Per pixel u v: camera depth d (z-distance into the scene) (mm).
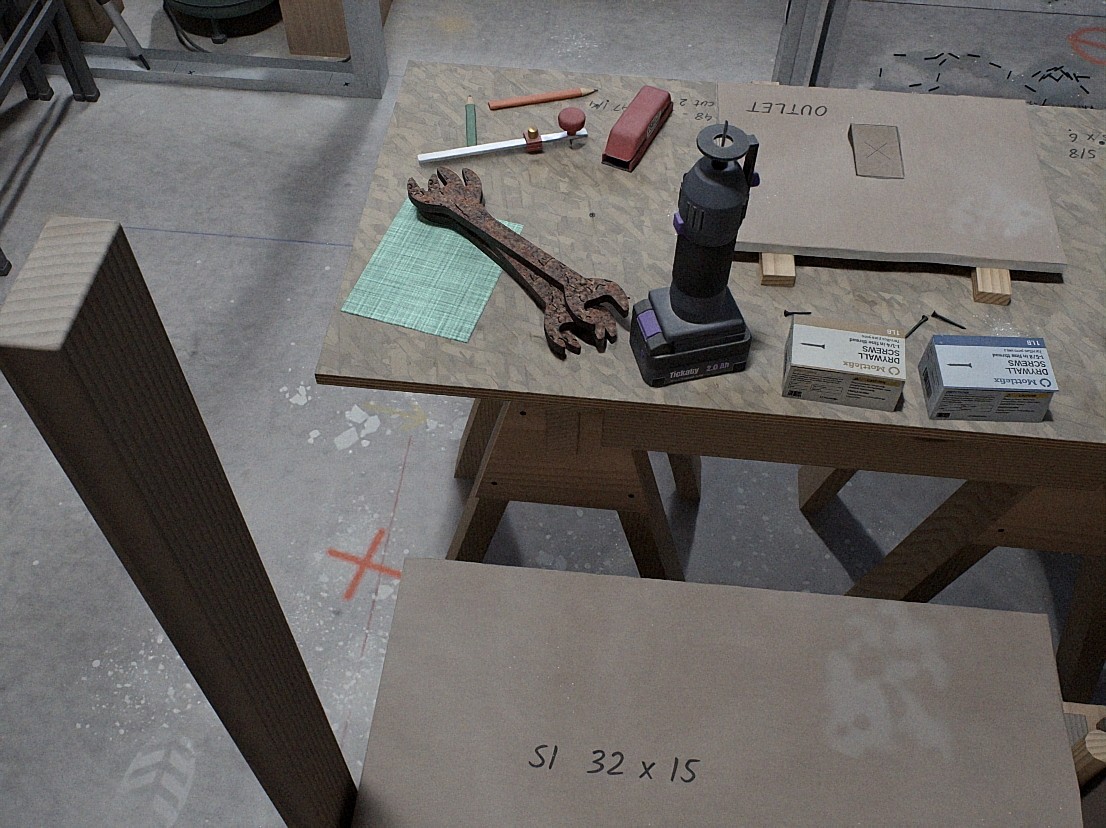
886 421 1164
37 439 2138
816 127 1396
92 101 2748
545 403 1195
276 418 2174
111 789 1738
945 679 1317
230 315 2334
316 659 1872
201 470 708
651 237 1325
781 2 3039
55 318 524
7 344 516
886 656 1334
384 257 1298
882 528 2036
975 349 1153
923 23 2987
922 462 1230
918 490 2087
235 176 2595
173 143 2663
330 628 1906
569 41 2923
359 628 1907
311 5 2754
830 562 1993
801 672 1321
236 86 2787
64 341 519
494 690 1304
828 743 1269
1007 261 1262
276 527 2026
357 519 2037
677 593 1382
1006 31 2968
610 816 1218
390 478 2092
